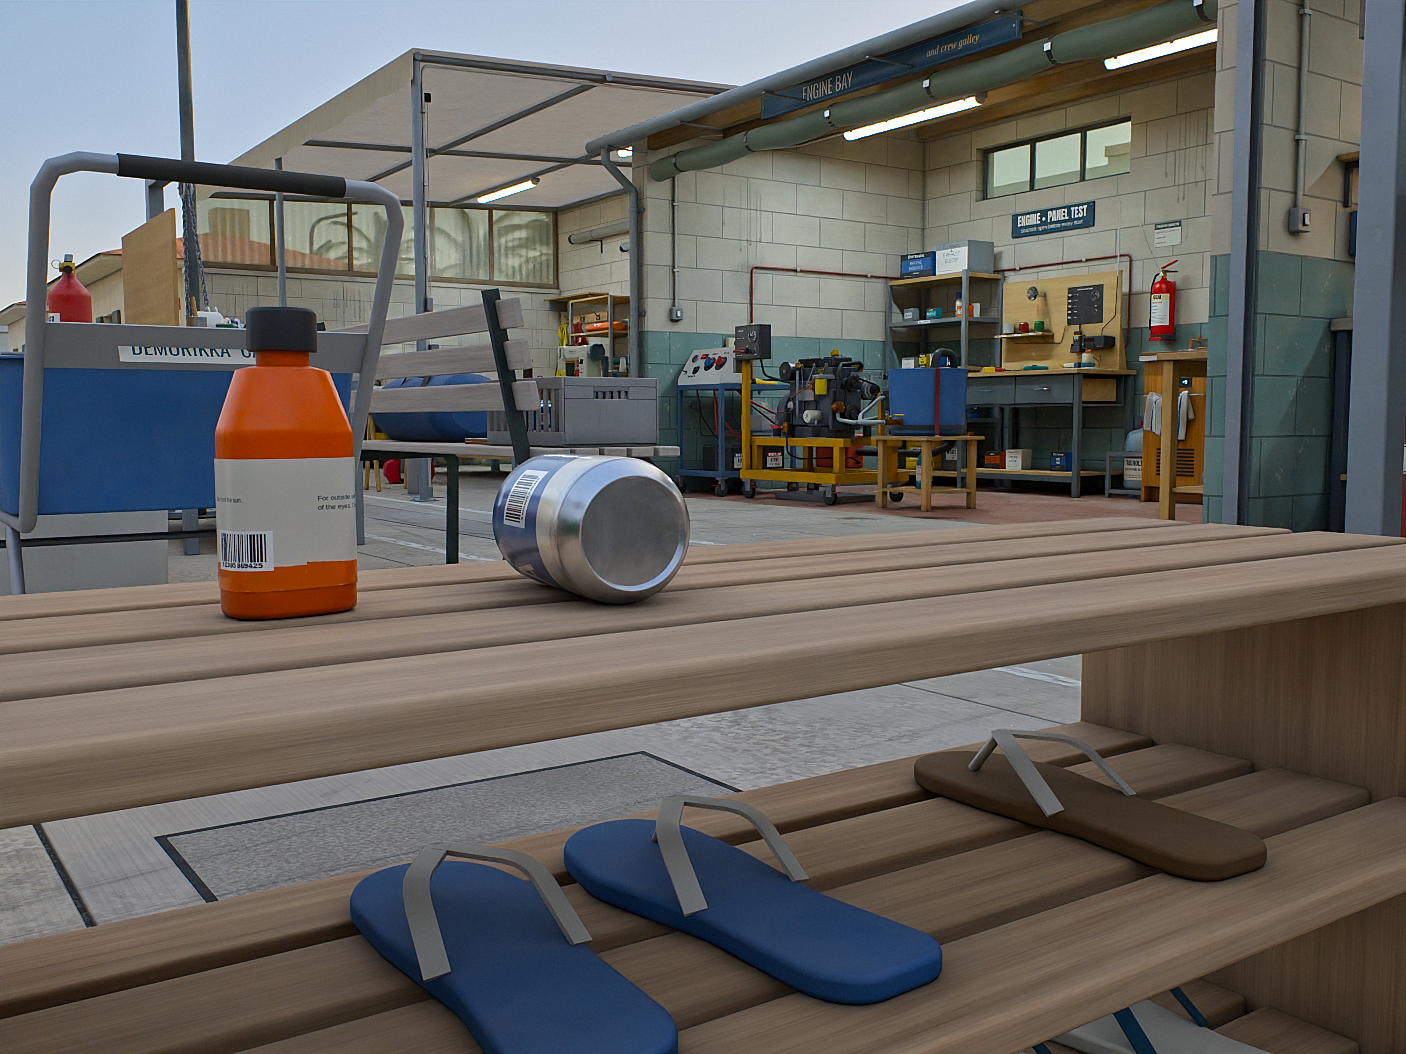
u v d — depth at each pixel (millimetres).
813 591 617
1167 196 8363
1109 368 8600
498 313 3140
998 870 718
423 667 430
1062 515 6858
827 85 7116
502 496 624
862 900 674
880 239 9946
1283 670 924
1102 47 5633
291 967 593
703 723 2202
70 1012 548
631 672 425
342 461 546
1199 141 8152
